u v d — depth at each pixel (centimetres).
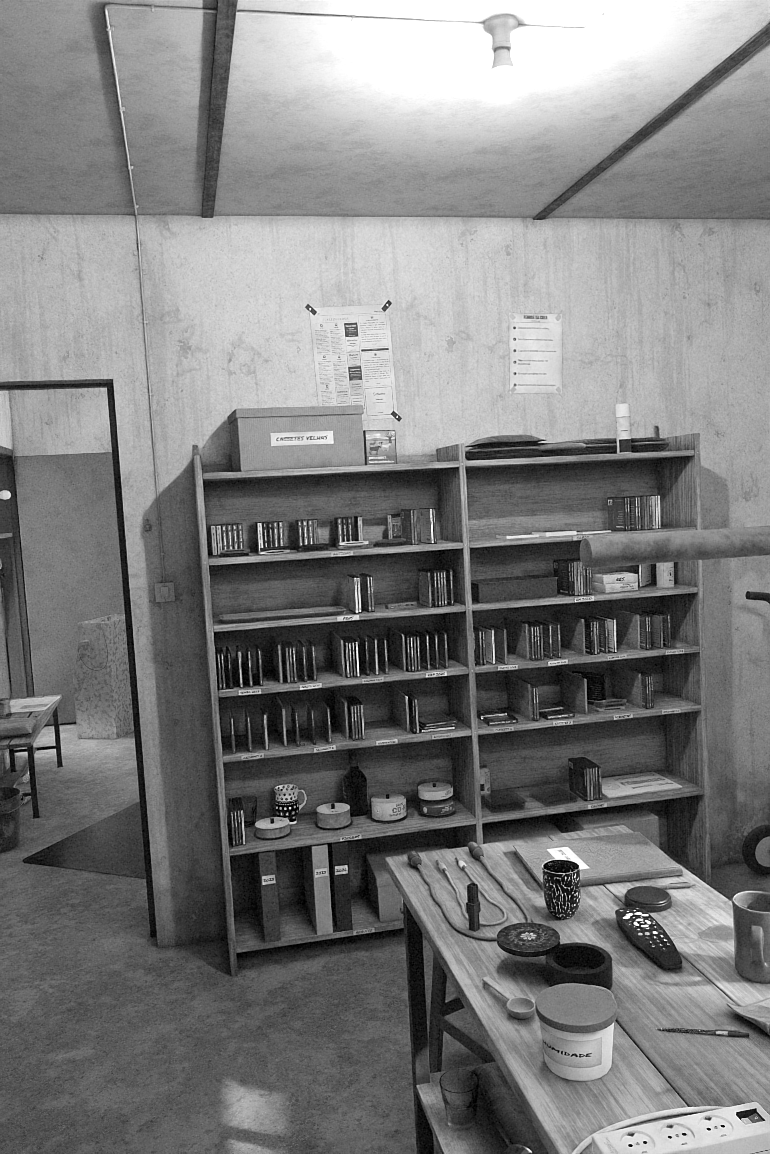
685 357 372.6
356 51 215.7
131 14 194.3
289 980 317.8
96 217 323.3
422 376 351.1
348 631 351.3
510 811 342.3
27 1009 308.4
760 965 154.4
